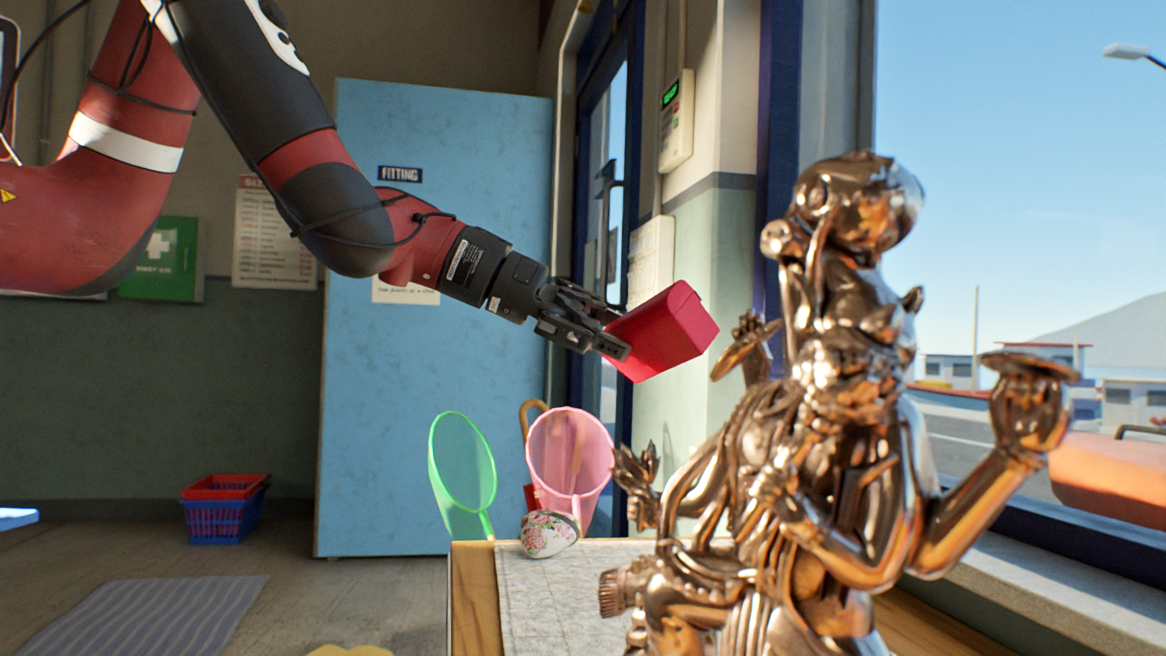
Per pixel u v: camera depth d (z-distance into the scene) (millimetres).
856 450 284
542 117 3346
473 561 736
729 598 311
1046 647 529
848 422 286
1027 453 249
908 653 543
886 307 258
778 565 298
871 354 253
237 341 3824
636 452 1683
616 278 2435
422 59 4042
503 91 4126
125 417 3713
